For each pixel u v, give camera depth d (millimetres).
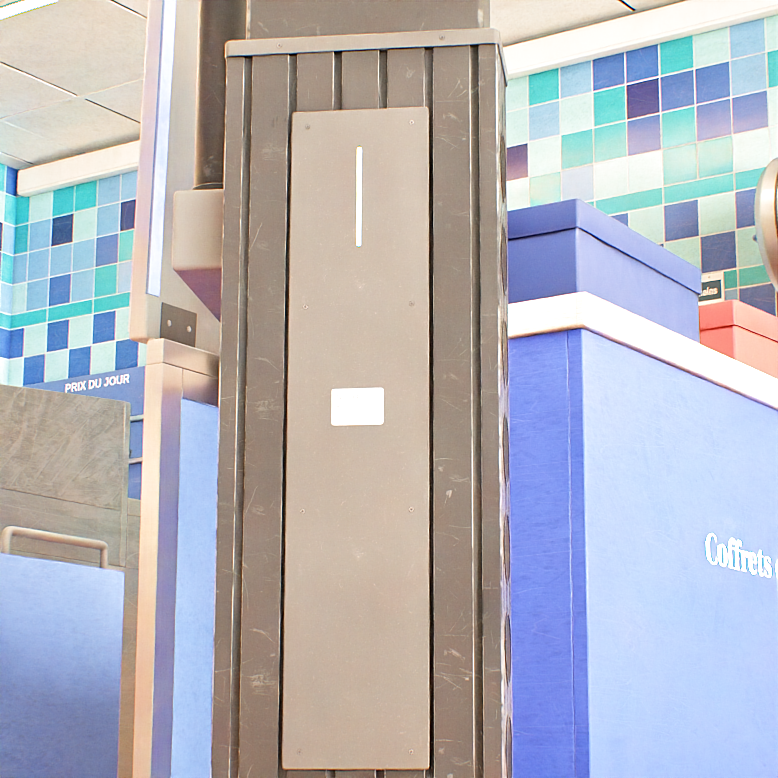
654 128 5418
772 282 4764
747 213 5203
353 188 1736
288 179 1754
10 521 3560
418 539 1659
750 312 2716
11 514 3564
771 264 4712
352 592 1656
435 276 1710
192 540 2461
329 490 1678
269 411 1703
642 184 5407
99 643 3624
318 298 1718
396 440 1680
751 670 2508
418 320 1701
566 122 5591
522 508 2234
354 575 1659
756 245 5170
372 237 1724
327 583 1661
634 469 2299
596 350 2255
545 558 2204
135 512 3849
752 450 2597
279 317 1721
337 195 1737
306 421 1695
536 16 5552
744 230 5198
